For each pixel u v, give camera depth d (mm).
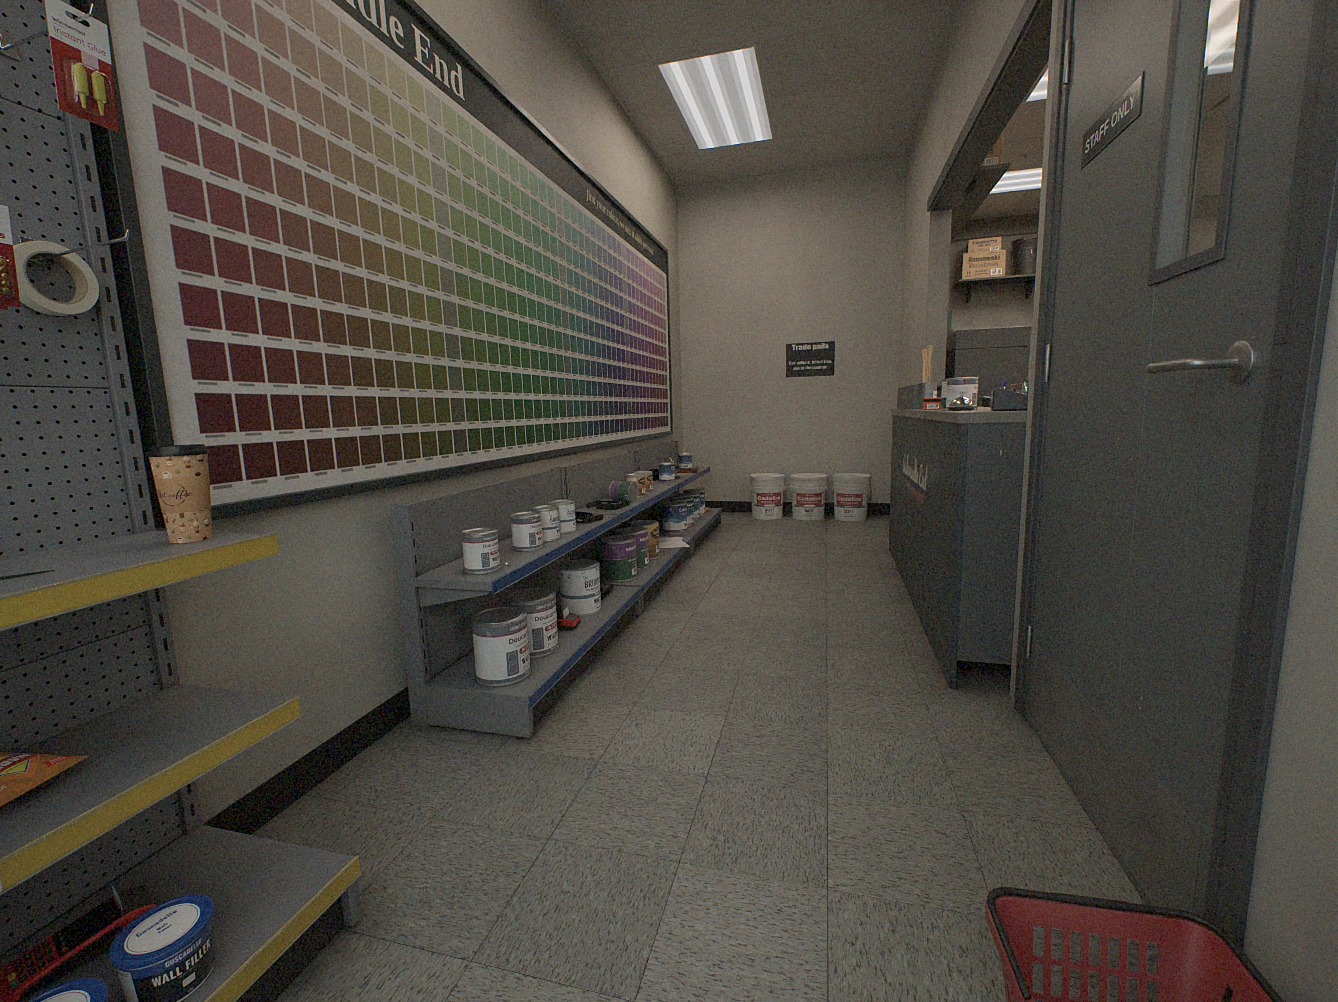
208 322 1230
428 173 1901
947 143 3016
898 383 4896
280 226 1390
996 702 1864
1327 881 704
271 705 1050
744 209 5004
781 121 4016
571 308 2975
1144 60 1135
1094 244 1339
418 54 1848
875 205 4740
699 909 1125
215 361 1245
